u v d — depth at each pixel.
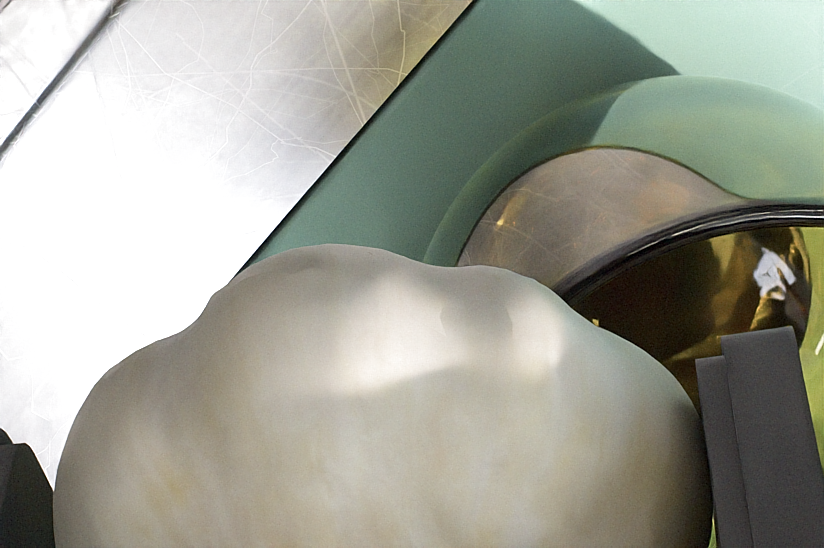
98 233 0.258
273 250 0.260
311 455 0.107
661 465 0.114
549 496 0.109
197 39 0.251
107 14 0.224
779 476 0.107
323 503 0.107
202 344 0.113
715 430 0.113
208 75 0.252
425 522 0.108
